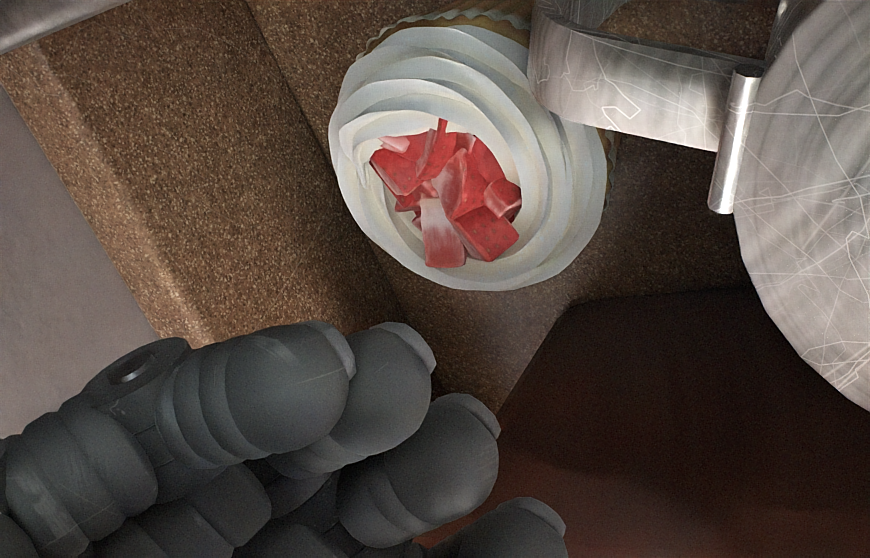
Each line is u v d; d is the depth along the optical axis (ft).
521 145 0.746
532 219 0.781
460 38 0.749
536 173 0.756
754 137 0.511
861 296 0.520
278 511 0.431
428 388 0.409
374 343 0.404
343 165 0.829
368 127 0.764
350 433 0.398
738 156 0.519
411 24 0.797
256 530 0.430
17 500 0.348
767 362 0.794
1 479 0.348
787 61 0.485
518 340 1.045
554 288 0.992
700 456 0.732
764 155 0.512
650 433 0.773
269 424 0.348
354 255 1.030
